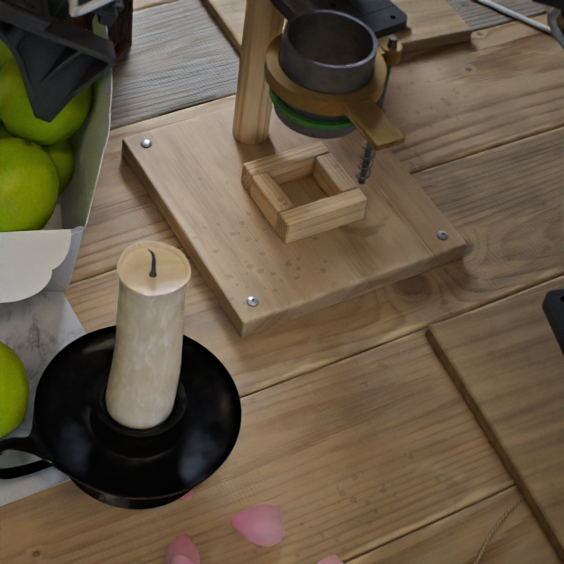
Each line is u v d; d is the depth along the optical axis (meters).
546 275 0.921
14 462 0.817
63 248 0.814
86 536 0.788
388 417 0.842
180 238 0.931
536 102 1.043
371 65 0.804
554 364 0.853
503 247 0.938
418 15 1.092
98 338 0.826
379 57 0.831
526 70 1.070
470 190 0.975
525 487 0.796
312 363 0.869
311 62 0.792
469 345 0.863
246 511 0.794
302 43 0.845
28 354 0.870
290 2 0.835
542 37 1.101
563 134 1.019
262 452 0.825
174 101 1.033
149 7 1.116
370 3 1.085
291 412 0.845
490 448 0.827
